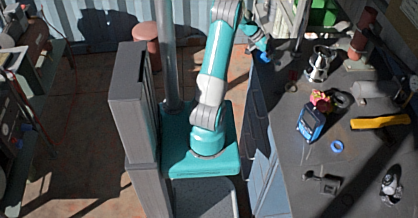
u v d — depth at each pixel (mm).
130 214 1764
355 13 1681
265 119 1239
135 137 827
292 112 1113
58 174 1913
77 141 2088
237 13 799
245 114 1679
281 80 1219
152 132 903
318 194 903
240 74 2542
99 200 1812
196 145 988
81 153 2026
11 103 1480
